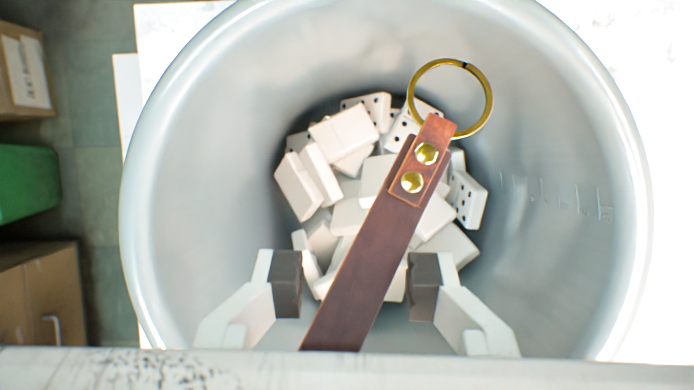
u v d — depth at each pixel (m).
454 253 0.408
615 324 0.243
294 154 0.437
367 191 0.403
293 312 0.153
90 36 1.350
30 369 0.111
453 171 0.448
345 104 0.467
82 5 1.339
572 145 0.265
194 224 0.310
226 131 0.323
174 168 0.272
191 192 0.302
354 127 0.426
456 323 0.140
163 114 0.244
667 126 0.486
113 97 1.369
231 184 0.371
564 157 0.279
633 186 0.234
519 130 0.323
